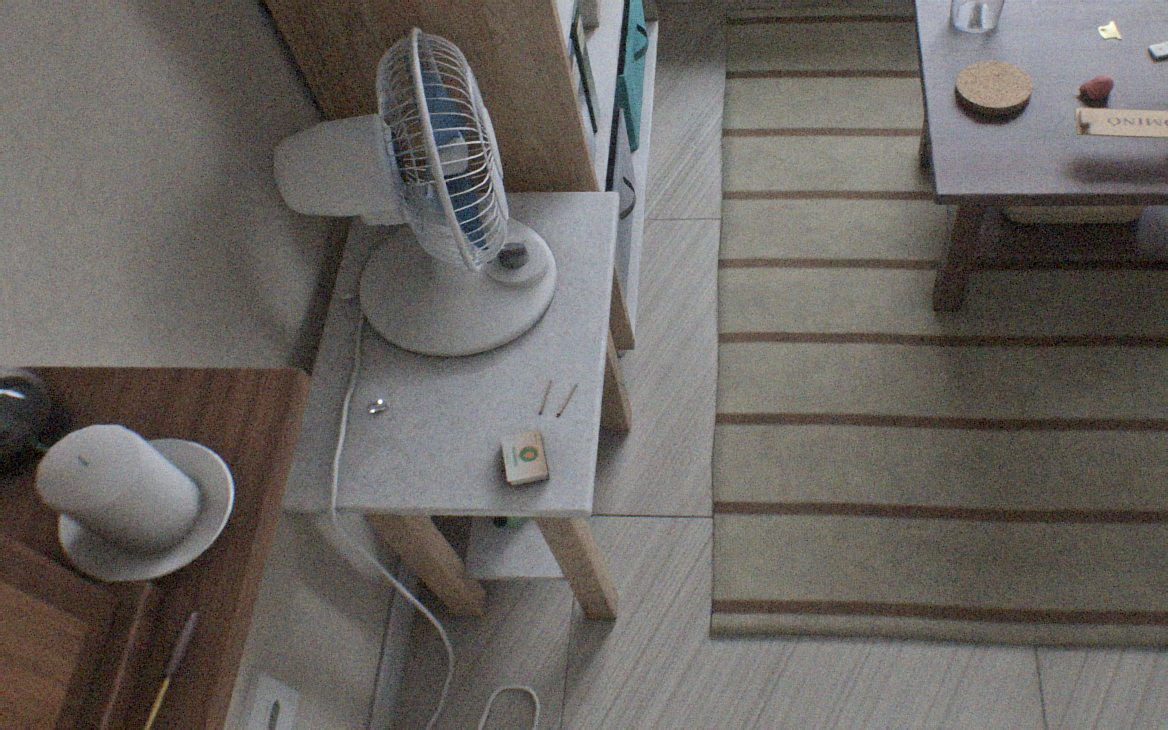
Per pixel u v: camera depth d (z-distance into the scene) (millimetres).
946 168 1688
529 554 1668
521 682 1715
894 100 2324
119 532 678
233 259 1222
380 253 1423
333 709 1485
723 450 1902
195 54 1145
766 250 2129
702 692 1689
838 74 2376
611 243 1430
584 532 1470
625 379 2001
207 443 760
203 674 672
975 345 1986
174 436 765
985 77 1763
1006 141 1710
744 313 2053
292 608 1362
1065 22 1842
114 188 1003
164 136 1086
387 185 1151
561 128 1437
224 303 1201
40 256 902
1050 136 1709
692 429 1936
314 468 1280
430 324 1350
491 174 1122
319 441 1299
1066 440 1872
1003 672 1675
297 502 1257
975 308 2029
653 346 2035
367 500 1253
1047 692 1655
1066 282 2046
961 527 1801
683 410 1958
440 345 1341
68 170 938
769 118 2316
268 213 1307
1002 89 1746
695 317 2064
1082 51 1803
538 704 1690
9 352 864
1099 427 1881
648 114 2228
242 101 1246
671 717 1672
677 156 2286
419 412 1311
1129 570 1742
